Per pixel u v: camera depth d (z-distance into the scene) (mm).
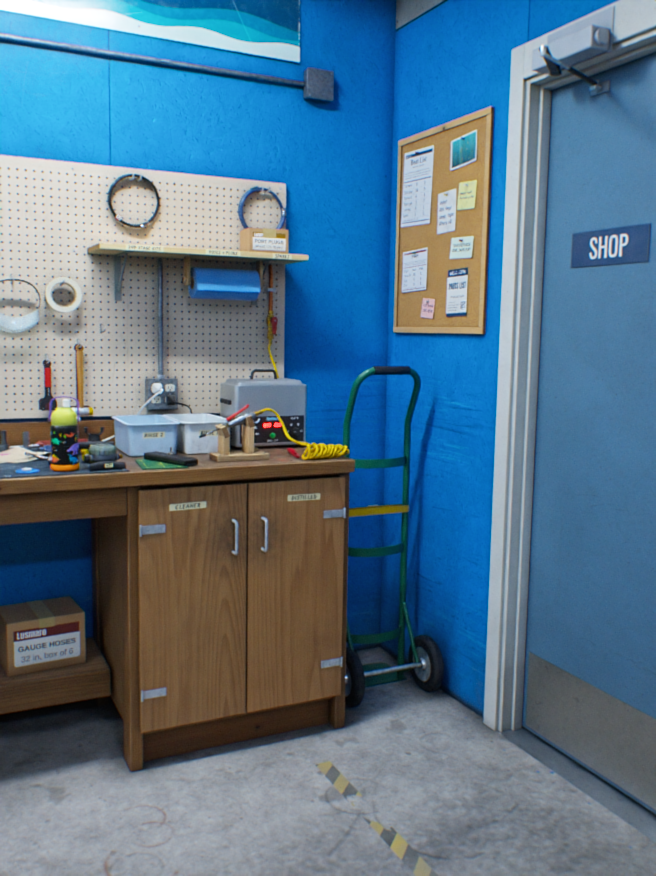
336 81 3150
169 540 2447
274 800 2364
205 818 2271
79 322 2820
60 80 2733
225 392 2893
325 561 2680
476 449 2860
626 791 2403
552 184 2586
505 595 2744
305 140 3124
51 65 2716
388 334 3362
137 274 2886
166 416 2863
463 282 2874
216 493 2493
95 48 2750
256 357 3109
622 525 2380
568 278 2539
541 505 2687
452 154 2902
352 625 3455
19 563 2851
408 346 3229
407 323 3212
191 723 2586
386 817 2291
